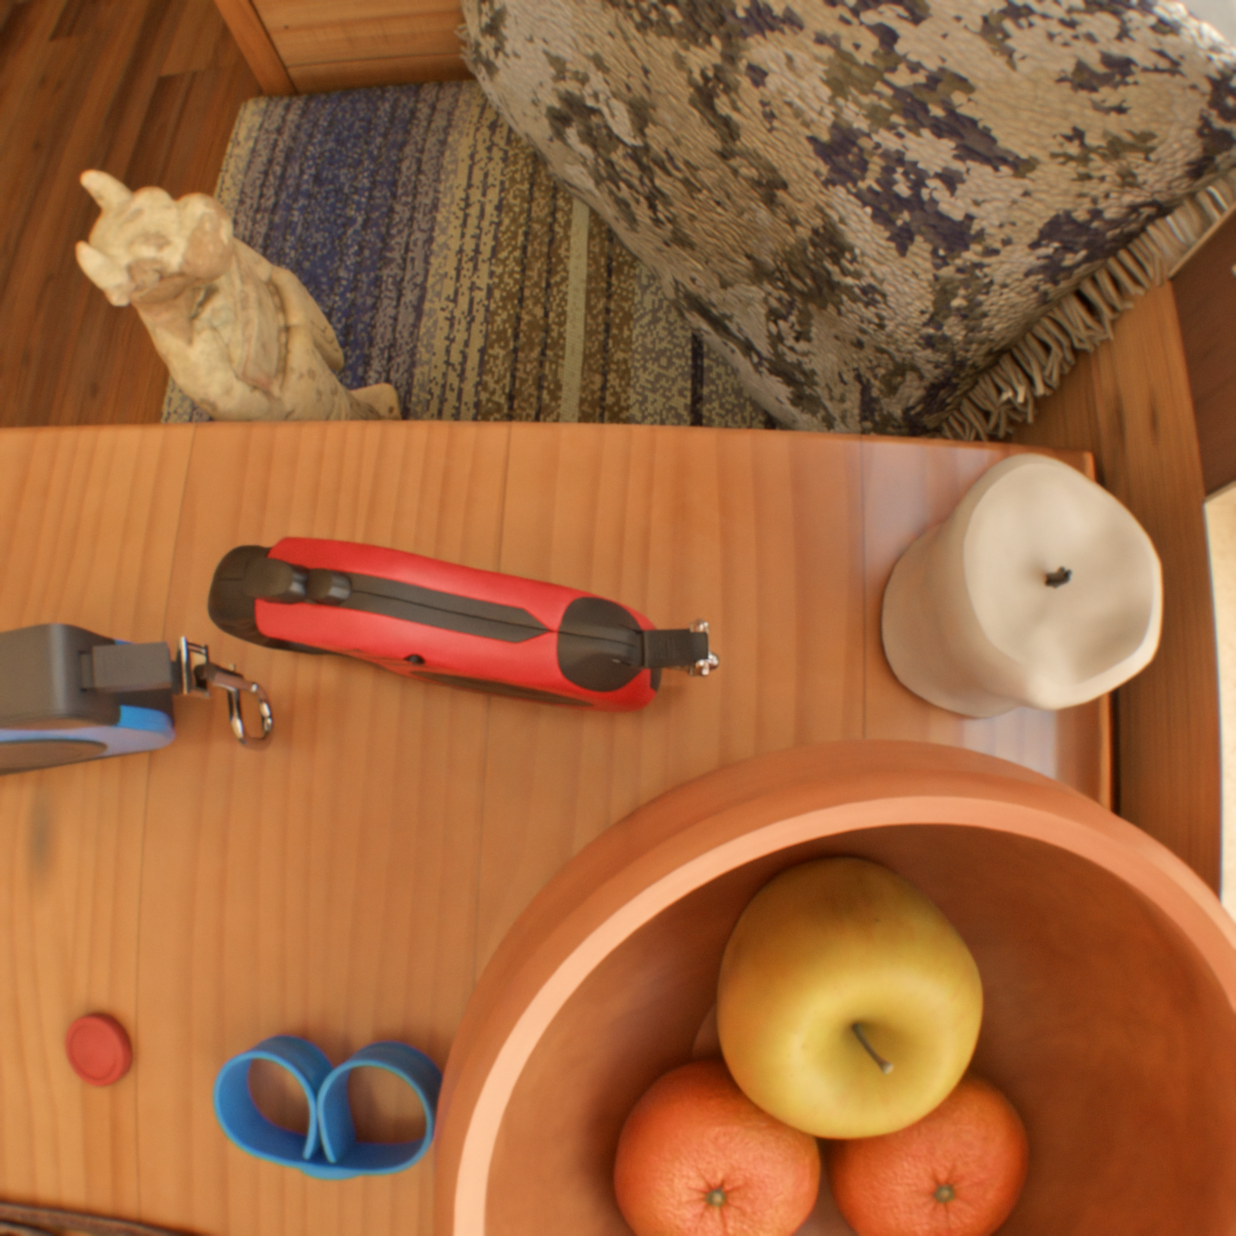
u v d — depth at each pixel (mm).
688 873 173
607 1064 259
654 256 517
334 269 609
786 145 332
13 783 310
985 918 260
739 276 463
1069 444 357
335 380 442
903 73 270
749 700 306
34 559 329
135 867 302
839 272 374
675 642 236
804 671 307
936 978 206
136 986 293
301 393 399
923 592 265
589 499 323
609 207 511
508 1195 213
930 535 302
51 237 1231
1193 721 255
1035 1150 240
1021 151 263
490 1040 168
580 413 575
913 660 288
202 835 304
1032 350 360
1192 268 251
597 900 174
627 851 187
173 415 607
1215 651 242
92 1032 283
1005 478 242
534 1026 169
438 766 306
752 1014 214
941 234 312
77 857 304
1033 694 235
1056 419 371
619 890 174
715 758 303
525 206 611
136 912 299
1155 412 284
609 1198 245
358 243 613
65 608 324
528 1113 233
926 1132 221
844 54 280
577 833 299
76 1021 284
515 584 227
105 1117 282
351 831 302
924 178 297
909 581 288
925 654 278
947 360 378
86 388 1167
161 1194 276
